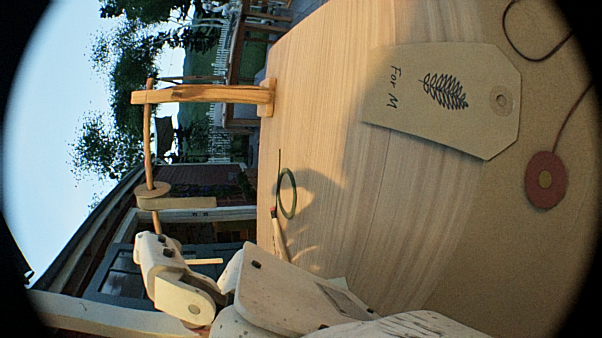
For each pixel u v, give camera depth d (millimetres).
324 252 172
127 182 2346
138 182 2915
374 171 119
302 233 213
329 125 162
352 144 137
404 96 92
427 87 78
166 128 3975
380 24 100
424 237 85
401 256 97
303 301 65
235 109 3341
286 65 248
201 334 383
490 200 52
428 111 79
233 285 64
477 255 54
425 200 86
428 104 79
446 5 55
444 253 73
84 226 996
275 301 54
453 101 66
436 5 60
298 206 220
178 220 2309
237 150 4894
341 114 147
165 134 3968
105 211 1467
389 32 95
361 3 110
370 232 121
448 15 56
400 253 98
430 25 68
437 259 76
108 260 947
